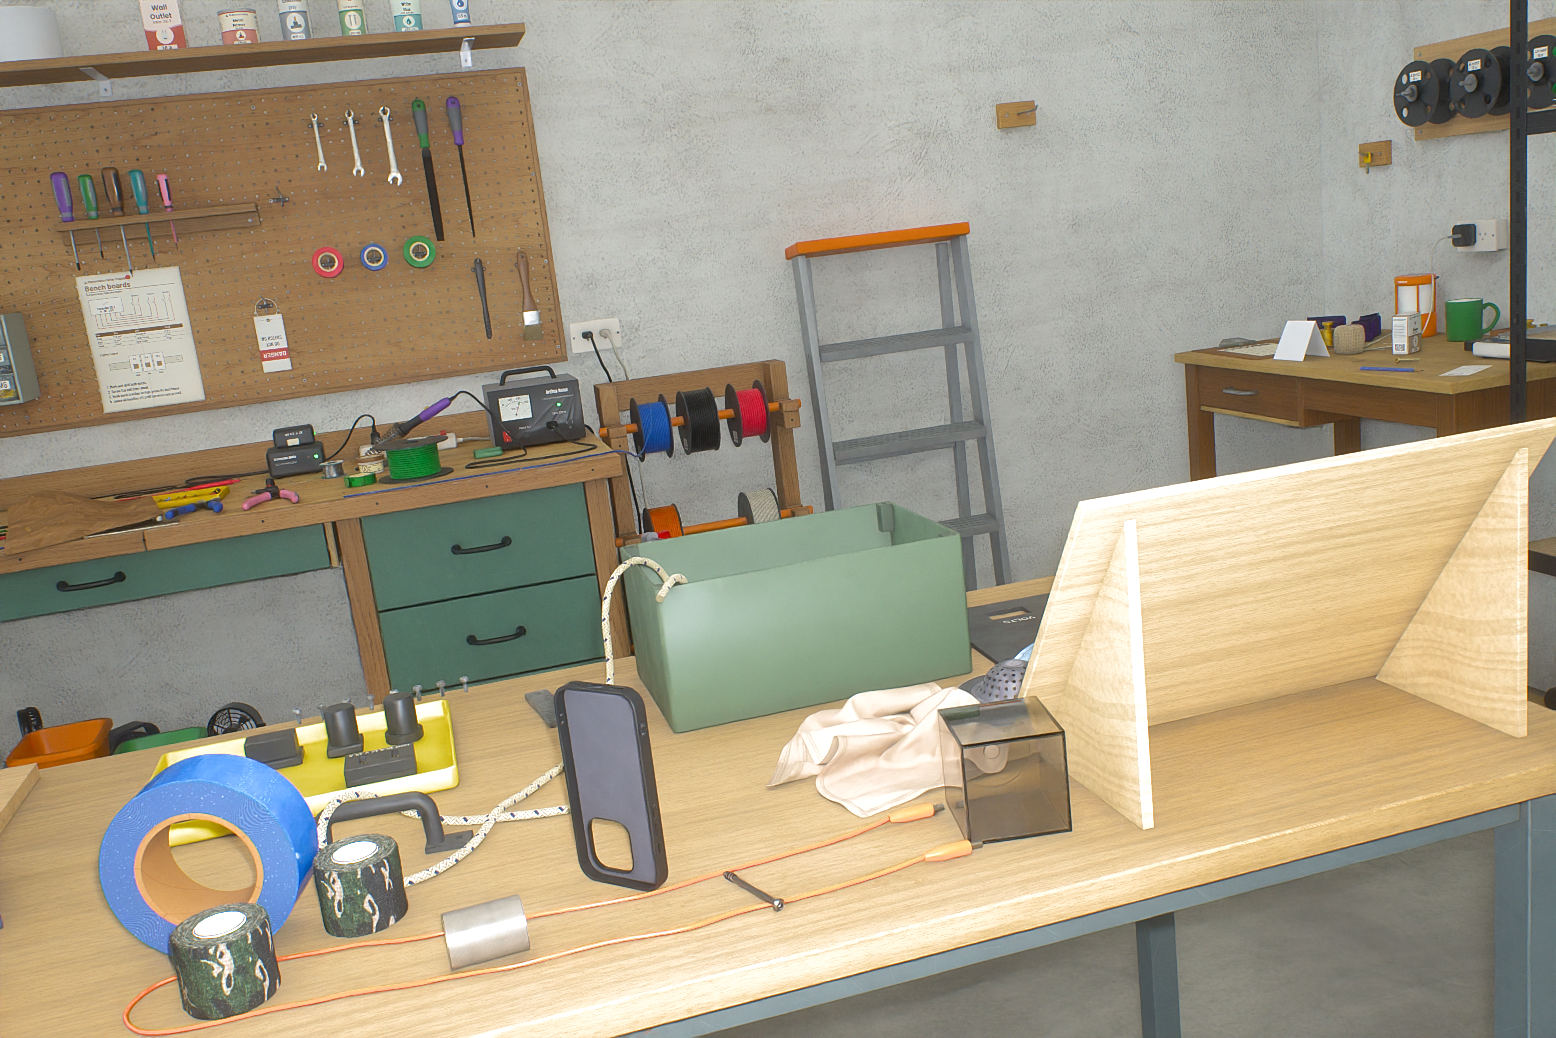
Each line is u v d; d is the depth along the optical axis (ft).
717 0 10.527
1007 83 11.275
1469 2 10.282
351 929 3.071
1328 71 11.903
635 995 2.710
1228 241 12.084
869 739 3.594
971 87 11.198
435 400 10.485
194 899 3.114
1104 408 12.044
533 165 10.302
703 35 10.545
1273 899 8.124
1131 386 12.078
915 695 3.905
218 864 3.556
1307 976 7.314
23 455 9.779
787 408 10.413
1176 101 11.713
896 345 10.920
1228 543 3.212
